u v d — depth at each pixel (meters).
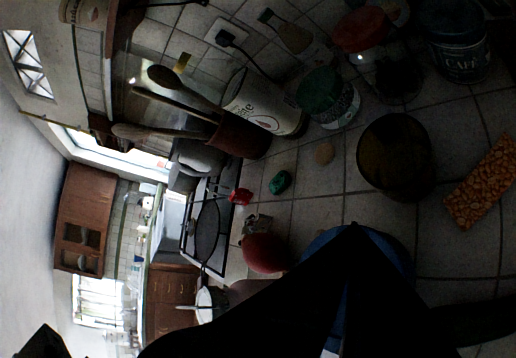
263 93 0.310
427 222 0.177
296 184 0.370
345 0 0.203
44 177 1.224
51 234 1.549
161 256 1.714
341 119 0.284
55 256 1.439
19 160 0.709
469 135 0.145
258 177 0.479
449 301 0.127
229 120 0.401
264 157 0.482
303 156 0.373
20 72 0.321
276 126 0.358
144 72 0.503
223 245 0.613
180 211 1.798
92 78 0.490
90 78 0.488
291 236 0.346
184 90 0.332
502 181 0.100
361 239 0.057
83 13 0.156
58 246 1.497
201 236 0.668
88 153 1.652
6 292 0.428
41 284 1.139
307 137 0.377
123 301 2.165
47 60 0.328
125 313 2.115
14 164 0.646
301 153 0.379
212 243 0.584
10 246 0.617
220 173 0.700
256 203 0.458
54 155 1.367
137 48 0.399
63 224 1.586
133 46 0.389
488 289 0.094
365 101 0.283
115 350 1.829
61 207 1.586
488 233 0.113
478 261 0.115
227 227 0.620
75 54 0.351
